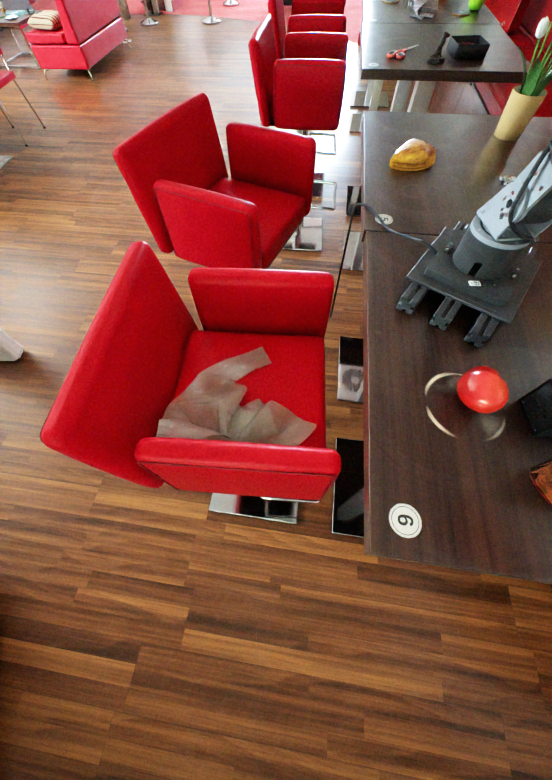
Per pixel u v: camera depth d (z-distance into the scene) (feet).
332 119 5.081
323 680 3.582
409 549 1.232
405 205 2.418
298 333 2.687
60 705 3.522
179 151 3.278
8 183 9.310
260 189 3.739
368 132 3.055
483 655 3.663
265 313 2.489
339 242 7.581
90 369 1.609
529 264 1.877
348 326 6.237
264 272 2.234
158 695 3.547
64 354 6.032
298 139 3.272
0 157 10.065
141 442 1.622
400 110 6.571
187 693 3.550
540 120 3.108
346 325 6.252
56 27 12.461
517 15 7.745
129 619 3.907
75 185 9.172
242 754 3.301
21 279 7.147
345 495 4.570
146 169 3.013
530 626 3.789
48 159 10.011
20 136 10.257
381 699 3.492
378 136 3.008
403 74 3.943
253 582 4.078
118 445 1.780
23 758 3.319
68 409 1.484
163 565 4.198
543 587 3.985
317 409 2.266
